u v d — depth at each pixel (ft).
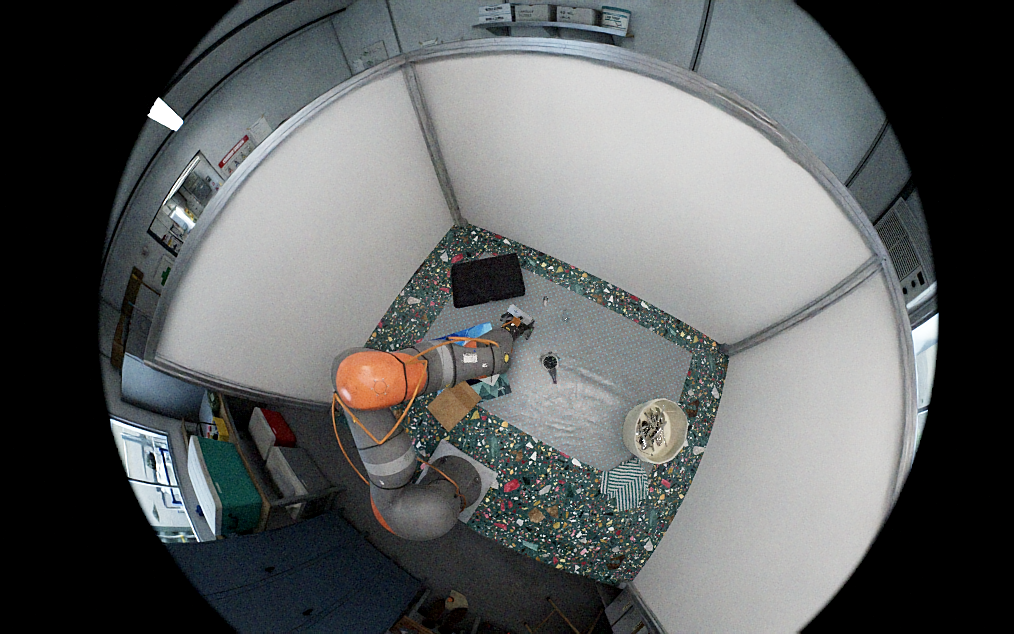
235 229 1.134
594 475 2.769
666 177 1.831
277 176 1.319
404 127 2.340
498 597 3.429
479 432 3.081
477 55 1.482
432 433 3.090
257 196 1.220
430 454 2.976
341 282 2.727
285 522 3.026
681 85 1.018
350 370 1.243
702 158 1.440
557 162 2.382
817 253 1.128
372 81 1.545
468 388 3.298
